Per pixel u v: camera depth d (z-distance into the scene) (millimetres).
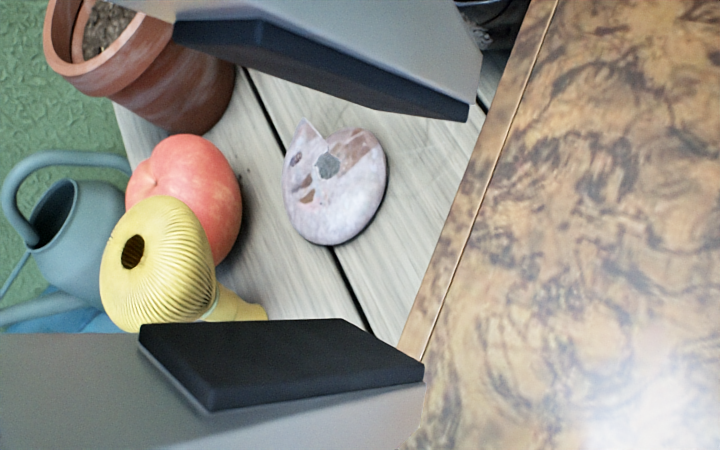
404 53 59
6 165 1007
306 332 76
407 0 58
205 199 395
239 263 443
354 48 54
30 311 1000
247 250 443
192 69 449
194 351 61
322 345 73
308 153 418
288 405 59
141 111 459
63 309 1030
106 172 1115
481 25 341
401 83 62
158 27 402
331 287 401
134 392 54
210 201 397
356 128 414
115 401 52
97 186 956
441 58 64
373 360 72
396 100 65
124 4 60
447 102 68
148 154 528
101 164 923
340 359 69
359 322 384
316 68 55
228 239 420
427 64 63
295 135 429
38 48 913
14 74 920
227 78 492
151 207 326
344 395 65
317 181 409
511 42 356
